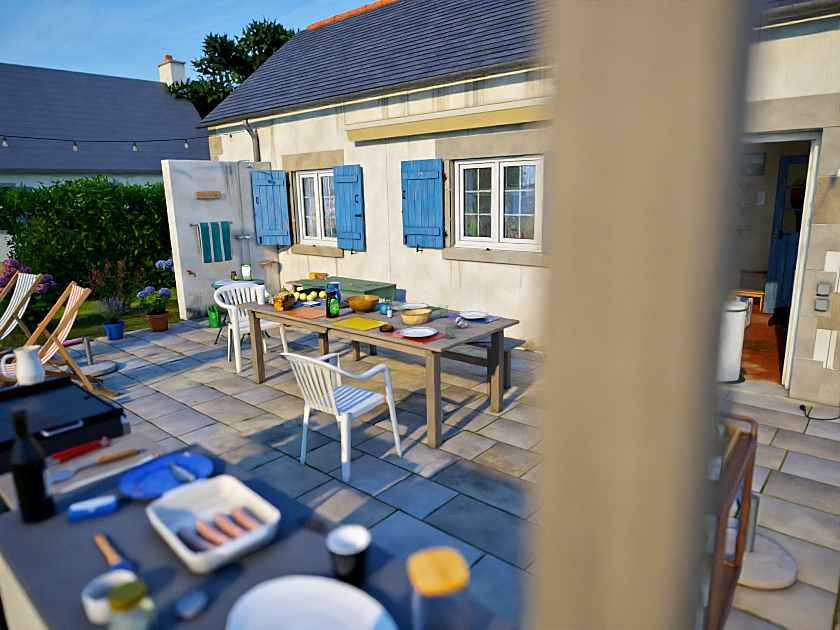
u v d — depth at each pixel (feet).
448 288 21.568
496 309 20.246
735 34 0.701
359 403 11.299
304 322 14.648
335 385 12.442
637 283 0.793
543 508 0.974
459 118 19.249
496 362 13.758
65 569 3.990
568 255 0.856
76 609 3.596
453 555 3.202
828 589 7.659
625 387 0.833
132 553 4.157
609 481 0.879
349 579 3.683
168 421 13.978
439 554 3.213
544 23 0.815
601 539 0.908
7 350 16.045
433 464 11.475
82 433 6.570
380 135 21.916
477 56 19.026
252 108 27.649
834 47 12.660
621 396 0.840
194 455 5.565
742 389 15.246
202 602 3.558
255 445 12.530
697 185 0.718
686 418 0.784
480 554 8.599
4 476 5.780
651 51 0.725
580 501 0.921
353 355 18.694
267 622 3.422
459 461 11.576
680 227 0.741
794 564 7.973
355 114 23.199
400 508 9.904
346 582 3.697
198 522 4.359
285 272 28.573
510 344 14.889
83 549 4.216
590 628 0.954
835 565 8.138
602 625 0.936
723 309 0.841
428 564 3.129
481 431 12.992
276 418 14.019
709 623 5.858
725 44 0.678
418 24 24.407
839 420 13.106
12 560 4.100
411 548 8.783
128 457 6.150
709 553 1.006
